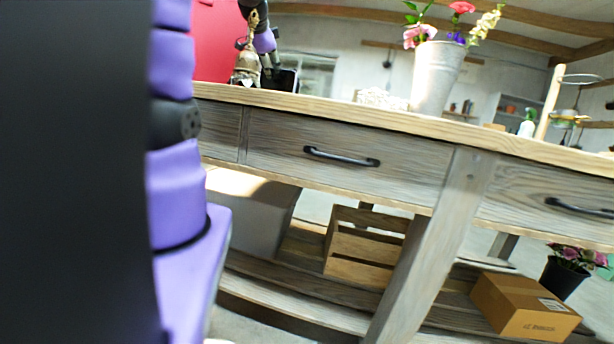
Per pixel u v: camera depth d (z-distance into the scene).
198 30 0.550
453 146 0.381
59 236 0.054
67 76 0.051
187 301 0.188
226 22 0.577
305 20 3.407
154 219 0.230
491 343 0.595
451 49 0.657
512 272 1.040
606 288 1.190
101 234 0.075
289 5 3.024
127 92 0.083
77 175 0.061
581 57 2.148
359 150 0.425
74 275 0.060
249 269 0.832
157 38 0.184
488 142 0.336
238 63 0.442
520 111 2.911
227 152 0.497
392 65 3.231
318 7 2.939
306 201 2.106
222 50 0.597
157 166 0.227
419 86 0.751
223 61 0.608
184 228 0.261
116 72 0.073
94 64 0.061
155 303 0.129
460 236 0.408
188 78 0.235
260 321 0.777
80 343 0.059
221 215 0.365
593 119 1.966
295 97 0.400
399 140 0.402
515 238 1.139
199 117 0.274
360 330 0.632
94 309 0.069
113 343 0.080
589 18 1.719
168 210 0.238
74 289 0.059
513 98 2.751
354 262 0.829
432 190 0.406
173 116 0.226
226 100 0.435
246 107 0.463
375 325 0.559
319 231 1.235
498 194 0.376
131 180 0.095
